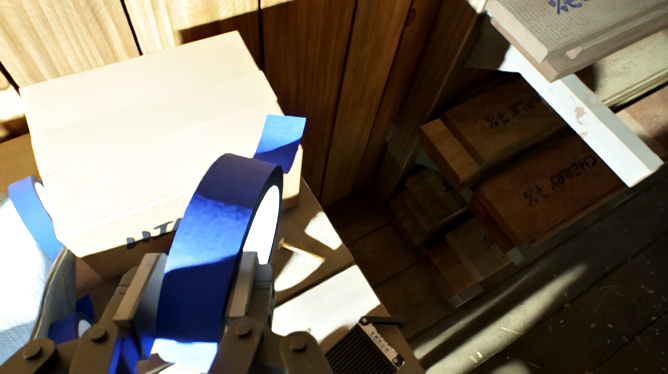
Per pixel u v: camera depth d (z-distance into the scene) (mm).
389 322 564
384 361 530
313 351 140
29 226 486
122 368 152
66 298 495
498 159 1051
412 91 1131
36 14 536
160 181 470
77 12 560
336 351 531
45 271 530
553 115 1095
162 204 466
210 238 167
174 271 165
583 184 1040
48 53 583
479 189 1006
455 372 1355
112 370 139
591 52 782
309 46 842
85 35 590
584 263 1569
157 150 487
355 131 1228
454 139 1064
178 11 634
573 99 770
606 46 793
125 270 552
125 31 616
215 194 176
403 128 1242
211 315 166
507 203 996
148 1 598
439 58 990
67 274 494
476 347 1396
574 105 773
